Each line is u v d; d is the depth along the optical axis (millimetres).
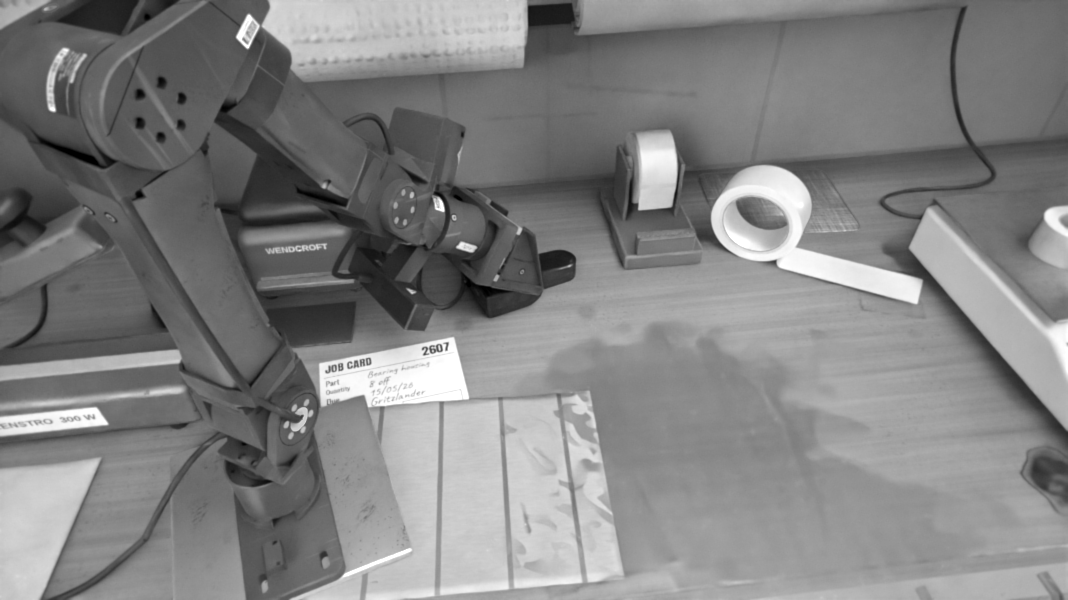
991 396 692
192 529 589
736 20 685
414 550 581
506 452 651
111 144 328
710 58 911
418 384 717
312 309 804
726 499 611
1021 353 685
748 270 845
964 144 1053
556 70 897
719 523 594
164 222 383
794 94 961
